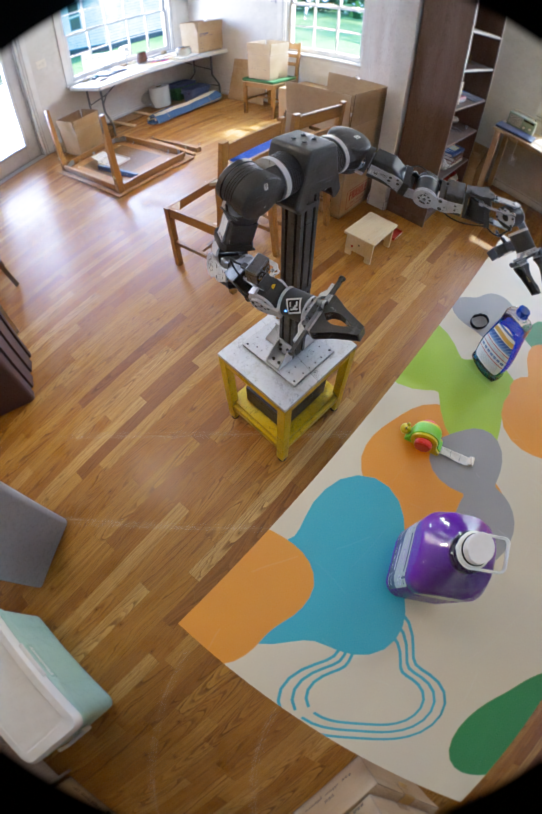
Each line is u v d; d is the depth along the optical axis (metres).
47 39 2.207
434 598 0.567
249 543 1.494
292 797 0.937
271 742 1.081
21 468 1.610
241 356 1.347
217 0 2.786
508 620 0.644
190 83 3.829
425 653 0.626
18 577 1.171
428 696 0.578
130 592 1.375
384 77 1.875
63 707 0.818
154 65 2.960
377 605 0.682
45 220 2.609
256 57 2.906
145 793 0.906
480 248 2.425
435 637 0.642
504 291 1.105
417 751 0.512
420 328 2.029
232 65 3.608
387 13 1.440
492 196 0.736
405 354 1.942
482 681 0.581
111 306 2.094
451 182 0.778
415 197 0.816
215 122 3.463
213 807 0.897
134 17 2.730
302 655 0.635
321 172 0.725
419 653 0.627
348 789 0.837
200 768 1.003
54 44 2.323
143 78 3.546
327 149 0.683
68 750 0.970
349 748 0.528
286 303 0.689
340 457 0.835
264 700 1.177
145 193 2.700
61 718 0.799
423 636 0.645
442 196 0.788
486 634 0.634
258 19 2.847
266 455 1.677
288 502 1.579
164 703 1.150
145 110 3.803
